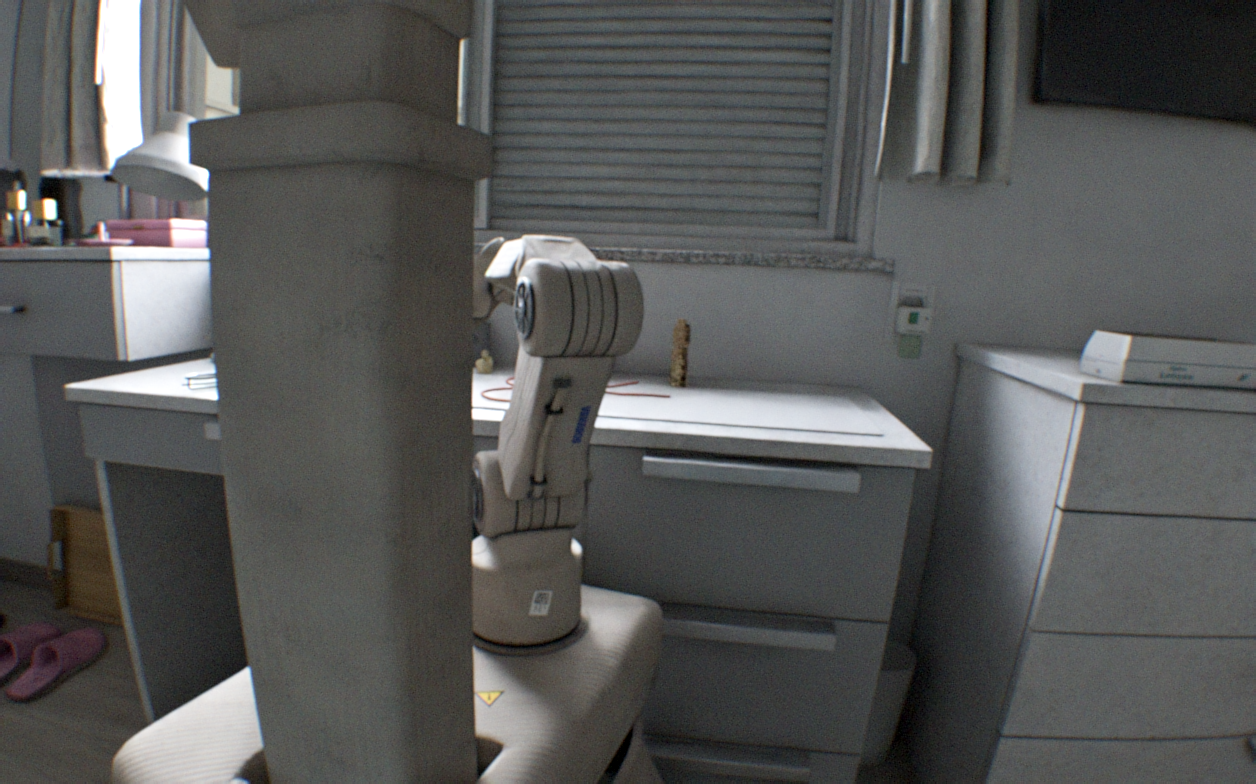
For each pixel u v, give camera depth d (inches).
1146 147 41.57
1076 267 43.85
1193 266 42.64
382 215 12.19
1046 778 33.00
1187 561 29.71
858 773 44.81
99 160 47.01
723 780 35.47
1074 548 30.37
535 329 16.92
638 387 42.26
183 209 52.67
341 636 14.36
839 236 48.02
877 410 38.62
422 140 12.32
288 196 12.65
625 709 24.32
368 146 11.59
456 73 14.07
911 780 43.99
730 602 33.20
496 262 22.80
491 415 33.32
